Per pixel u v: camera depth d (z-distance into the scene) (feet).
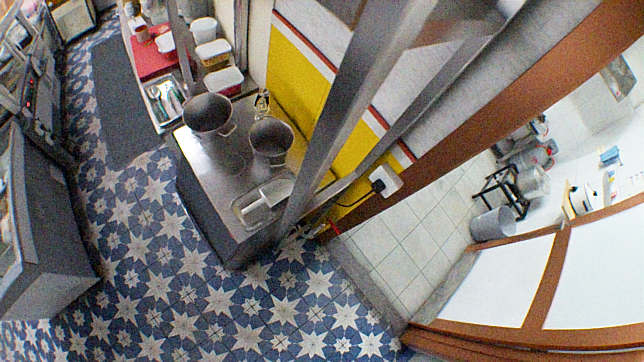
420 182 1.981
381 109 1.908
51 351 2.146
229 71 3.069
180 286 4.108
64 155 3.516
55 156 3.208
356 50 0.491
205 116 2.594
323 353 4.467
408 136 1.845
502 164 8.616
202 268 4.386
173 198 4.663
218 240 3.058
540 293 2.882
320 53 2.024
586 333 1.584
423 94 1.366
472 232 6.667
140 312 3.612
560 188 5.532
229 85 2.982
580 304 2.048
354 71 0.535
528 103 0.978
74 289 2.805
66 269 2.476
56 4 2.756
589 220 3.007
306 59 2.233
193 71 3.097
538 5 0.662
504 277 4.070
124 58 5.320
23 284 1.375
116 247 3.867
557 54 0.719
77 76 4.569
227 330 4.097
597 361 1.193
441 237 6.376
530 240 4.326
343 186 2.368
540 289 2.952
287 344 4.342
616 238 2.149
